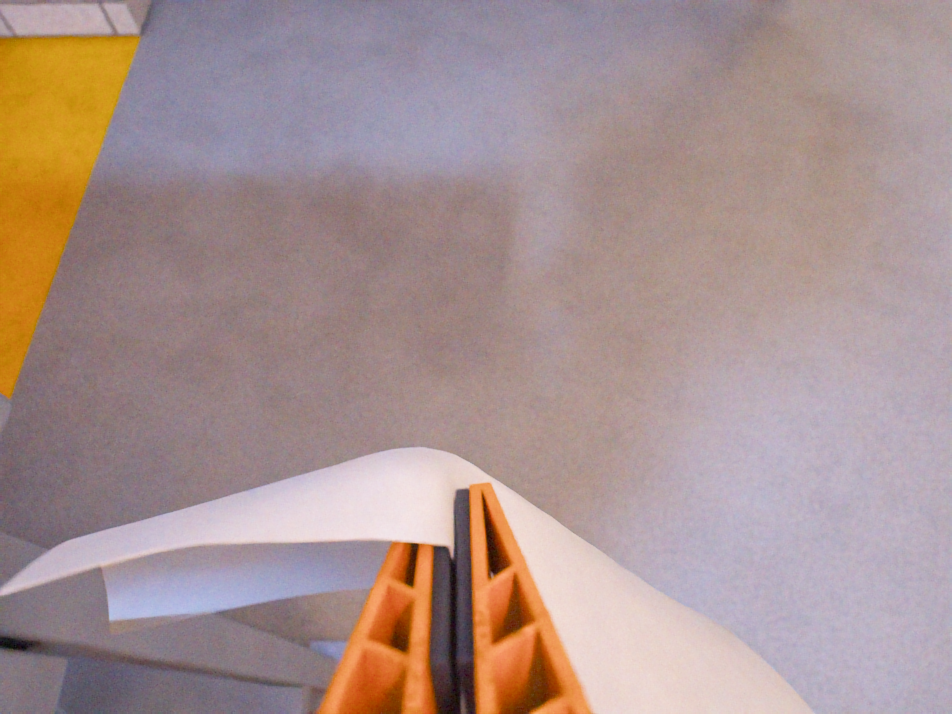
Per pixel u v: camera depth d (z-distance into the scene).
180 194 1.386
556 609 0.112
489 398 1.161
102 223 1.355
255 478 1.104
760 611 0.994
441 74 1.532
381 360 1.199
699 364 1.182
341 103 1.496
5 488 1.106
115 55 1.586
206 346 1.220
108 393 1.181
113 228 1.349
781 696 0.193
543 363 1.189
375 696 0.071
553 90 1.500
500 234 1.321
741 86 1.493
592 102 1.480
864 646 0.969
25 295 1.280
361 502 0.084
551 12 1.622
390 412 1.153
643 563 1.029
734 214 1.331
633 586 0.160
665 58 1.540
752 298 1.241
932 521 1.048
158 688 0.782
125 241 1.333
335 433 1.137
